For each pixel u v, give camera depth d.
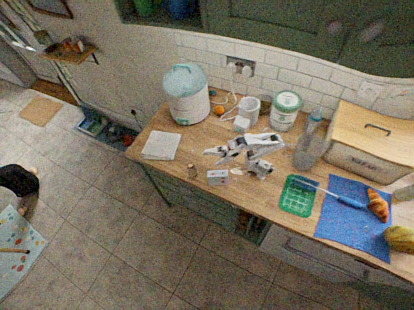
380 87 0.822
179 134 1.187
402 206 0.853
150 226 1.893
